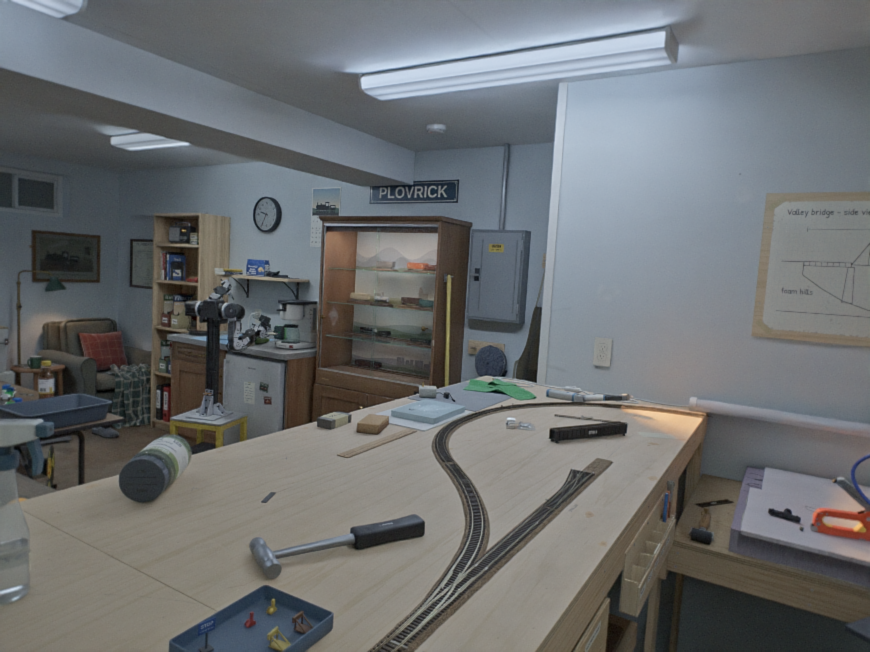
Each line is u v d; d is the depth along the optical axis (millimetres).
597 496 1241
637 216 2283
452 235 3589
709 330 2170
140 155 4758
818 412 2006
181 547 919
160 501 1087
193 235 4797
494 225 3692
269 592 783
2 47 1910
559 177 2429
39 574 820
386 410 1872
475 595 831
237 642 694
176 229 4951
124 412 5180
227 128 2676
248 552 916
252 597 768
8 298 5035
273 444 1468
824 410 1997
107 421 2680
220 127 2644
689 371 2212
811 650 2050
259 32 2067
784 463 2066
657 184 2239
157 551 903
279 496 1143
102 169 5603
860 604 1398
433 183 3903
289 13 1895
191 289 5222
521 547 981
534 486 1279
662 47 1843
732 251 2118
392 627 745
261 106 2829
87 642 683
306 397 4071
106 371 5371
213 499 1110
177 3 1869
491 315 3627
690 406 2151
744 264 2101
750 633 2147
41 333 5284
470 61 2178
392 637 710
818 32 1810
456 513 1111
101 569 842
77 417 2588
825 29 1787
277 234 4671
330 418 1650
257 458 1357
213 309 3790
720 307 2147
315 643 705
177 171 5276
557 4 1726
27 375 5220
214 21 1994
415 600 809
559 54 2004
